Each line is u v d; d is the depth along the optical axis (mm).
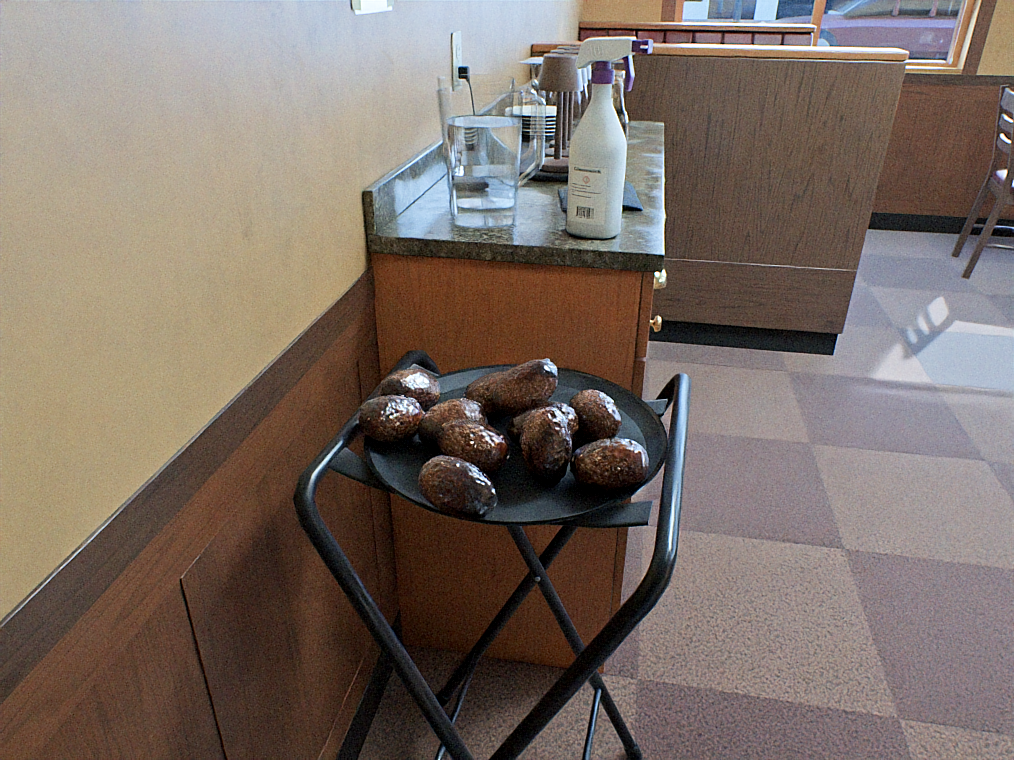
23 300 532
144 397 676
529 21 2487
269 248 878
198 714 817
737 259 2759
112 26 594
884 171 4241
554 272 1165
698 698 1494
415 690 856
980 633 1653
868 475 2182
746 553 1877
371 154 1175
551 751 1388
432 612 1551
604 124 1096
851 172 2556
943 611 1710
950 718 1461
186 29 687
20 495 546
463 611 1534
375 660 1431
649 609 686
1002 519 2008
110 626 655
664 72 2515
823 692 1510
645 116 2589
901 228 4360
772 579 1796
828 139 2522
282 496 973
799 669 1560
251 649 927
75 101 563
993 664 1578
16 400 534
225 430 809
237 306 819
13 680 549
